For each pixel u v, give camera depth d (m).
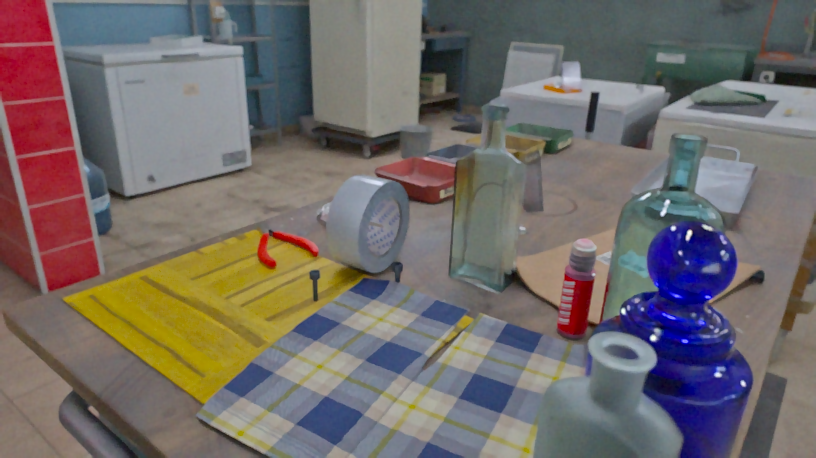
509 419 0.487
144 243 2.851
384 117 4.397
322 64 4.380
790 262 0.808
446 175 1.102
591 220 0.942
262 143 4.798
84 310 0.633
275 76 4.518
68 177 2.314
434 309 0.650
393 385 0.522
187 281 0.702
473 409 0.497
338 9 4.122
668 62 4.328
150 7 3.875
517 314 0.654
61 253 2.368
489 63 5.972
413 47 4.463
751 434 1.690
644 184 1.067
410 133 4.299
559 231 0.894
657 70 4.391
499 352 0.579
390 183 0.718
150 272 0.721
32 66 2.117
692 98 2.155
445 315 0.638
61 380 1.846
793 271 0.781
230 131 3.838
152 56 3.285
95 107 3.297
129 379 0.529
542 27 5.508
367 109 4.224
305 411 0.486
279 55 4.827
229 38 4.113
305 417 0.479
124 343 0.576
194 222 3.126
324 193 3.638
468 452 0.450
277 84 4.553
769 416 1.768
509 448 0.455
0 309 2.241
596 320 0.632
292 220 0.908
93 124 3.377
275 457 0.437
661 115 1.995
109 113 3.209
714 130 1.909
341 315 0.632
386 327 0.612
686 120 1.951
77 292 0.670
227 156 3.865
